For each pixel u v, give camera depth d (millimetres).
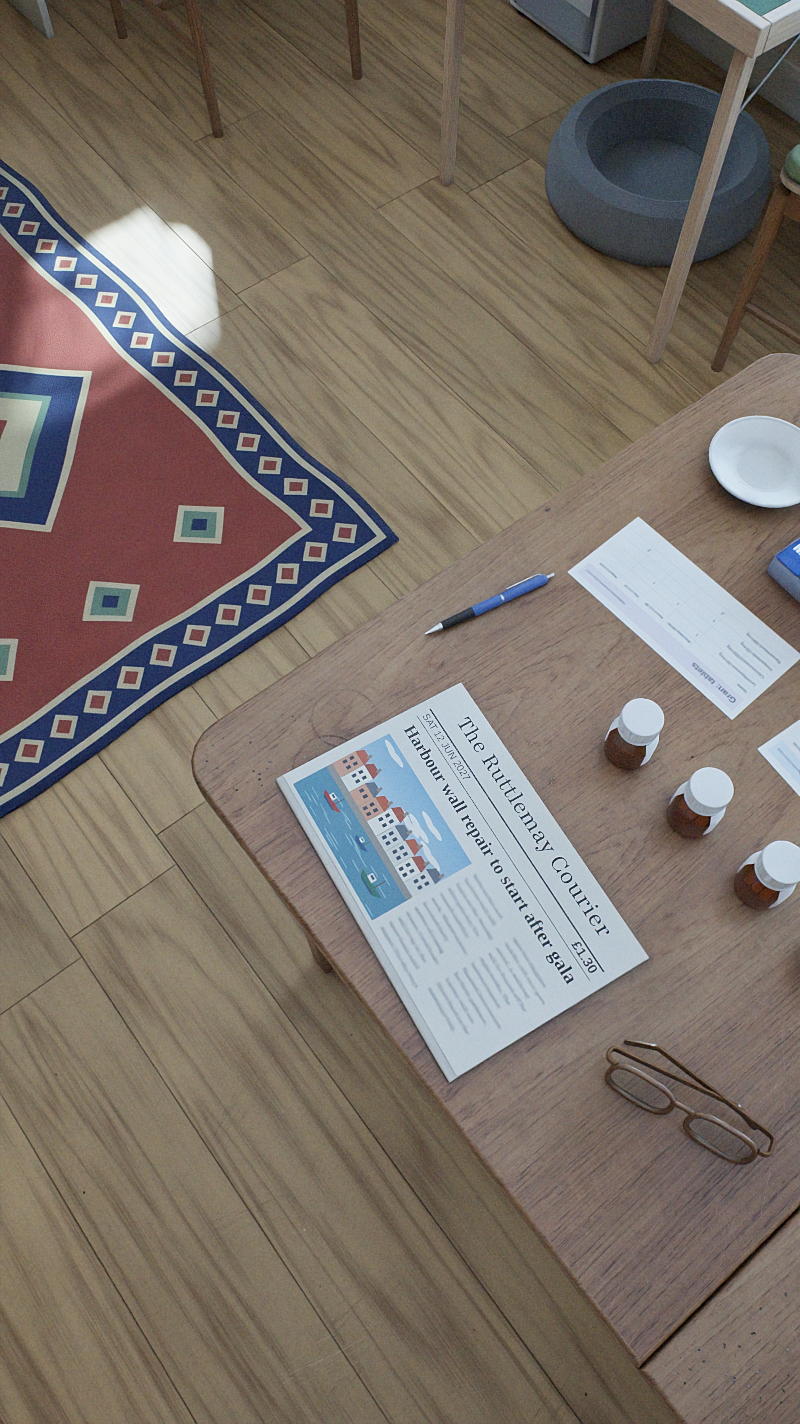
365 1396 1364
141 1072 1533
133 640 1834
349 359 2131
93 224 2289
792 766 938
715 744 947
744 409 1116
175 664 1813
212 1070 1536
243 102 2471
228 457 2010
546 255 2266
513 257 2262
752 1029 839
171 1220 1450
